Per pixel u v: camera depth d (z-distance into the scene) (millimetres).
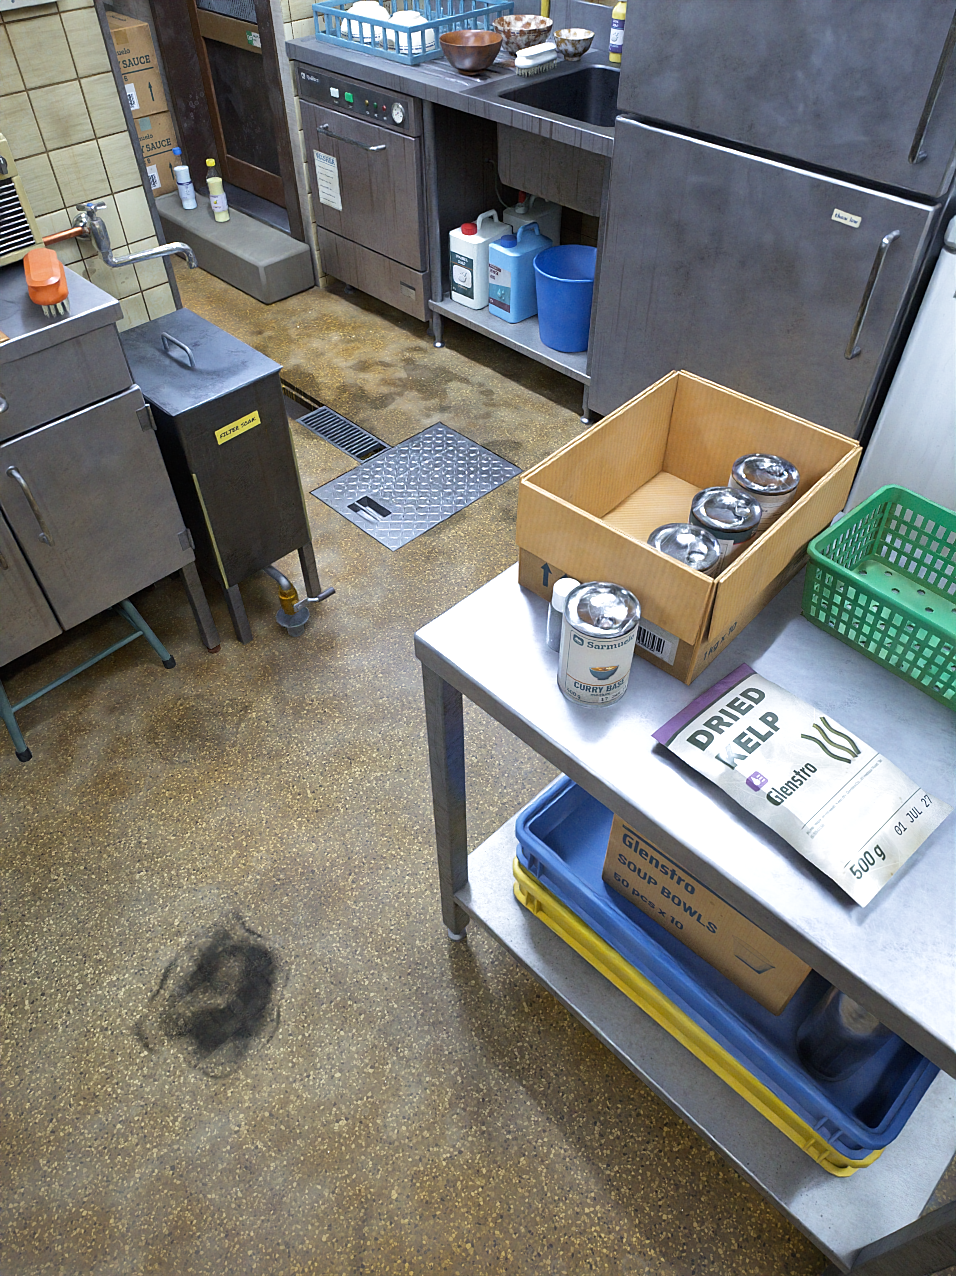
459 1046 1419
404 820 1709
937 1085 1188
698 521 934
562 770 890
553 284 2465
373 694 1928
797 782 793
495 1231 1245
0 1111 1356
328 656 2007
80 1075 1392
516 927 1348
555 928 1331
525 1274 1210
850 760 809
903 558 1057
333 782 1771
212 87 3328
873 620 908
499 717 930
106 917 1576
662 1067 1207
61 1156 1313
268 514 1866
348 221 2923
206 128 3438
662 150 1913
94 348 1413
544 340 2642
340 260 3075
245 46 3052
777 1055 1047
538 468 936
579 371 2551
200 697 1926
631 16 1803
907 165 1581
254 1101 1365
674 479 1158
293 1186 1285
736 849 790
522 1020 1447
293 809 1728
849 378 1880
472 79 2393
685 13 1721
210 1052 1414
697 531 921
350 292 3250
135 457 1573
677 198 1948
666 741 849
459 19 2515
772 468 996
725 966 1175
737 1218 1253
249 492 1796
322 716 1887
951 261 1640
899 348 1853
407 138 2523
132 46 3150
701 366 2142
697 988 1102
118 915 1578
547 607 1004
